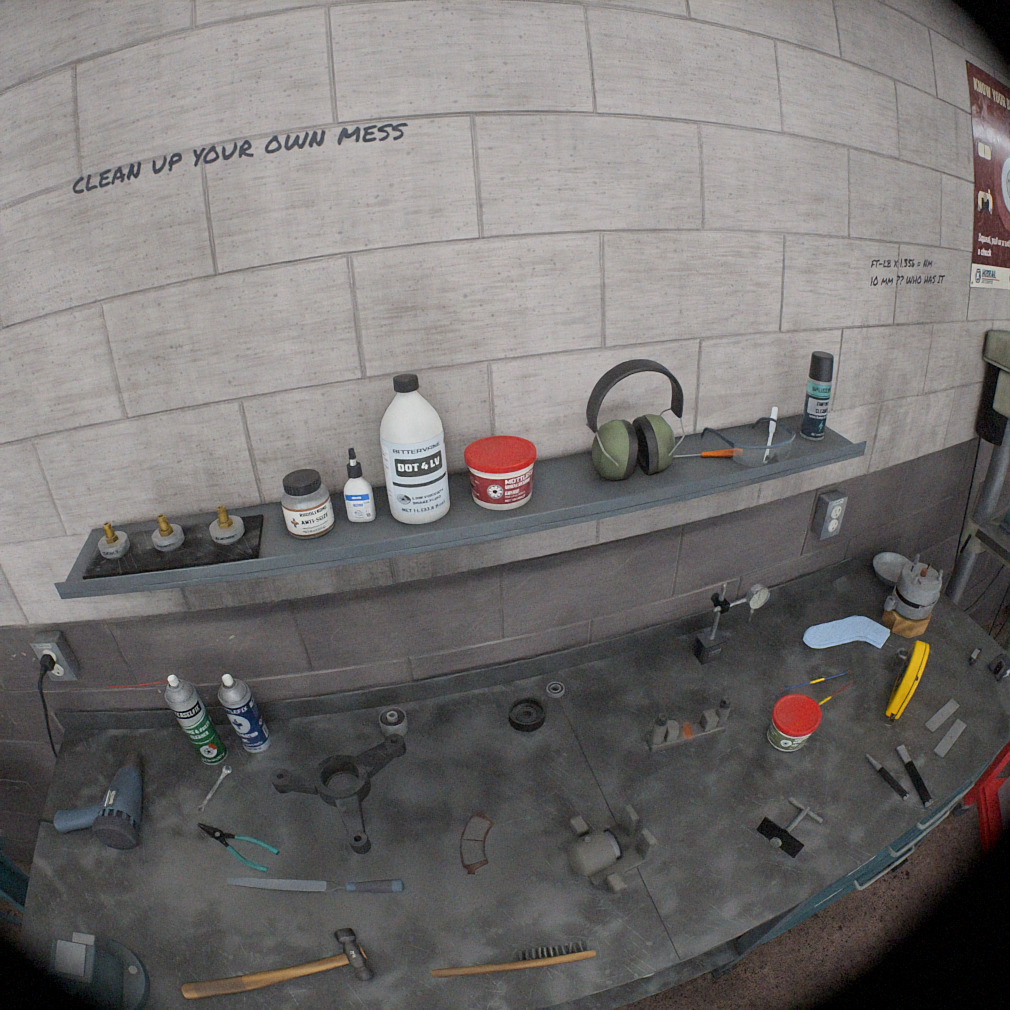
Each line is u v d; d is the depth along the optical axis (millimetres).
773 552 1312
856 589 1354
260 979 609
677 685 1189
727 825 844
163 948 646
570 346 987
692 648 1270
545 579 1180
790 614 1325
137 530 927
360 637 1150
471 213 866
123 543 836
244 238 812
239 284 839
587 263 933
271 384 912
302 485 854
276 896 786
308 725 1173
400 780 1038
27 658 1022
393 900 790
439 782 1029
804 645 1219
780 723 951
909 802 745
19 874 930
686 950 631
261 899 777
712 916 679
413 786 1023
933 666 1035
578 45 777
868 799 792
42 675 924
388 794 1007
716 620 1204
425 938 718
